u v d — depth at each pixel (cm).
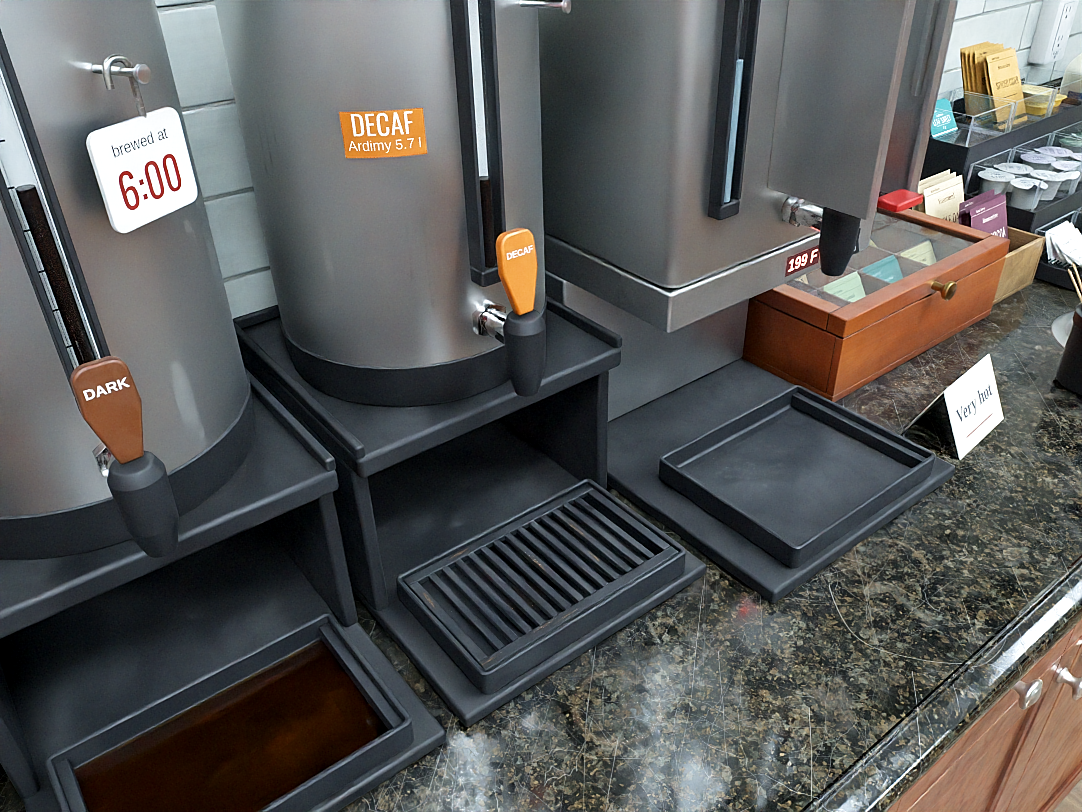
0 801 57.4
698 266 67.3
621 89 63.1
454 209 57.3
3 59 37.7
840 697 62.6
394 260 58.0
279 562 73.9
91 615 69.4
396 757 58.0
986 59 126.1
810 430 87.0
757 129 64.8
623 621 68.0
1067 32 155.9
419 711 61.0
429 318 60.7
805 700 62.5
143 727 59.4
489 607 68.5
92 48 41.8
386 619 68.3
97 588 51.1
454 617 67.7
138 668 64.8
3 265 42.4
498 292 62.5
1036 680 75.3
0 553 51.3
